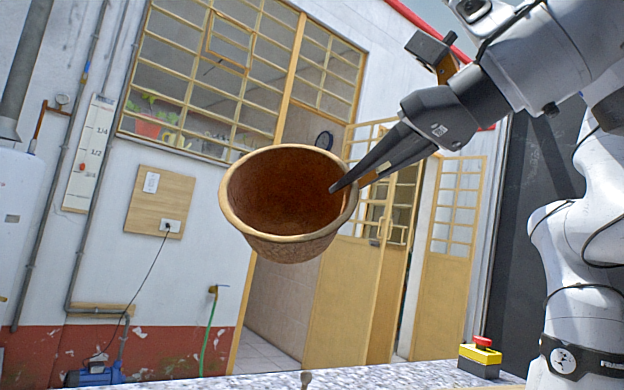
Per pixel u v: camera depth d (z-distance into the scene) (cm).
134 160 211.2
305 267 321.1
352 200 38.9
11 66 160.3
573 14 27.7
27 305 181.7
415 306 372.1
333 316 269.4
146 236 215.6
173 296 225.3
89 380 181.9
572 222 64.0
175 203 223.2
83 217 195.1
